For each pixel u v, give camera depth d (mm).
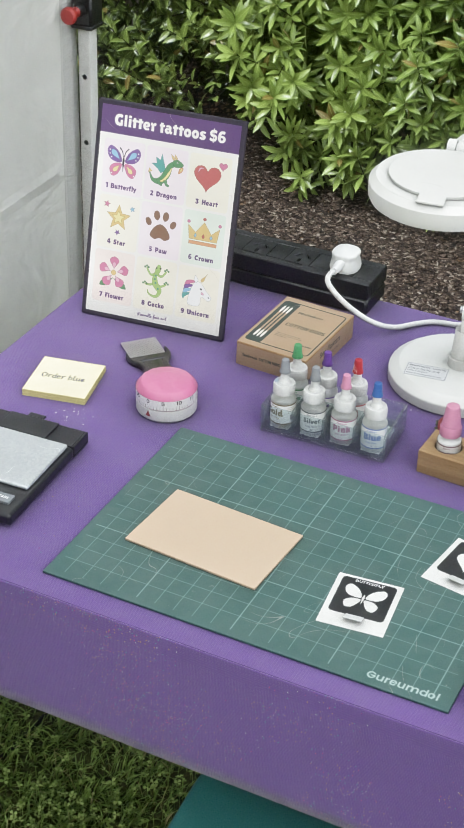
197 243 1870
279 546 1551
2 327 2216
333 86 4011
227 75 4324
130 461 1679
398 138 3773
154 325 1920
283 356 1817
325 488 1641
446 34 3790
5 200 2133
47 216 2247
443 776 1365
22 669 1558
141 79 4016
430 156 1390
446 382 1791
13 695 1585
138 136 1856
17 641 1539
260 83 3754
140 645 1460
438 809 1388
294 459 1690
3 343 2230
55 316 1941
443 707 1368
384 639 1442
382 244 3772
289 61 3745
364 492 1637
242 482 1647
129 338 1900
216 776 1503
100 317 1942
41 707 1574
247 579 1506
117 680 1500
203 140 1830
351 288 1949
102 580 1503
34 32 2084
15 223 2173
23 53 2074
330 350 1863
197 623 1454
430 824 1402
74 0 2129
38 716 2392
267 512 1603
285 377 1705
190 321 1902
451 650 1431
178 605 1475
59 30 2140
